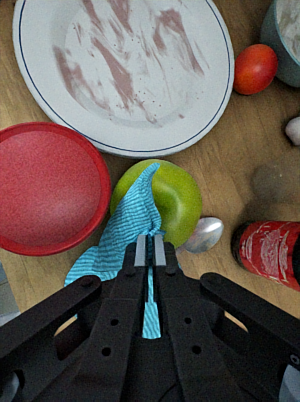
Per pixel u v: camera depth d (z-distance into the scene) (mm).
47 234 125
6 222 121
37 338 66
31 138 127
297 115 319
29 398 67
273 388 67
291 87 320
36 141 128
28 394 66
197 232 266
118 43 250
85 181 132
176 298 72
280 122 310
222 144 286
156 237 128
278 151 306
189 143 245
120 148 227
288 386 56
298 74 261
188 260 263
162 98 257
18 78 234
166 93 259
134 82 251
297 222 206
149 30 260
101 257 165
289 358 61
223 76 264
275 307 73
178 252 248
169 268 93
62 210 128
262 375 70
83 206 131
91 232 130
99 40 245
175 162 269
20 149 125
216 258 272
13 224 122
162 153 237
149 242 129
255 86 264
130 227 140
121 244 143
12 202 122
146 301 106
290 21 309
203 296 85
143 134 237
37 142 128
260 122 302
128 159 255
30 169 126
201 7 265
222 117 289
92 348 55
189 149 274
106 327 61
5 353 59
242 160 291
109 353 56
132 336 59
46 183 127
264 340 66
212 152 282
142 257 107
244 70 257
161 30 263
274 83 313
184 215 166
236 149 290
